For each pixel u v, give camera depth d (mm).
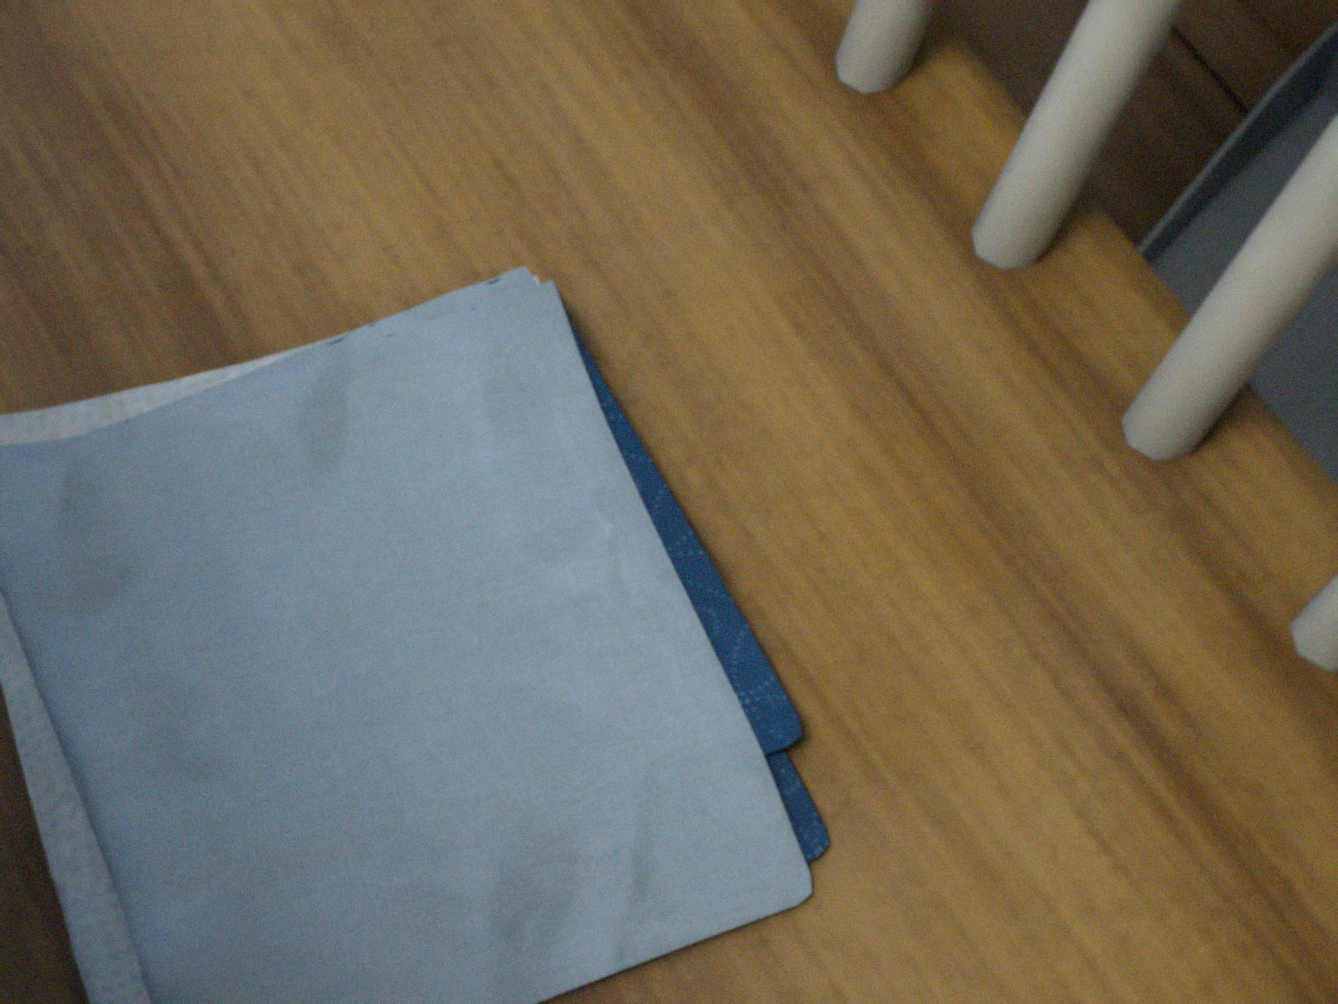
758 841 357
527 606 371
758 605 381
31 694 364
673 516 381
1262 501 391
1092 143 391
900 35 422
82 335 405
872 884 358
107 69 432
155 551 372
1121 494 391
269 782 355
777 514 389
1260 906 357
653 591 372
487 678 365
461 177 422
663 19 439
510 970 348
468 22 439
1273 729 371
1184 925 356
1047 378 402
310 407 383
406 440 384
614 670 365
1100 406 400
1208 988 351
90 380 401
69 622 359
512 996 347
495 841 352
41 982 350
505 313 392
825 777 367
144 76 432
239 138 425
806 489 392
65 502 370
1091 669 376
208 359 403
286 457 381
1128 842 362
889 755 369
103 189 420
